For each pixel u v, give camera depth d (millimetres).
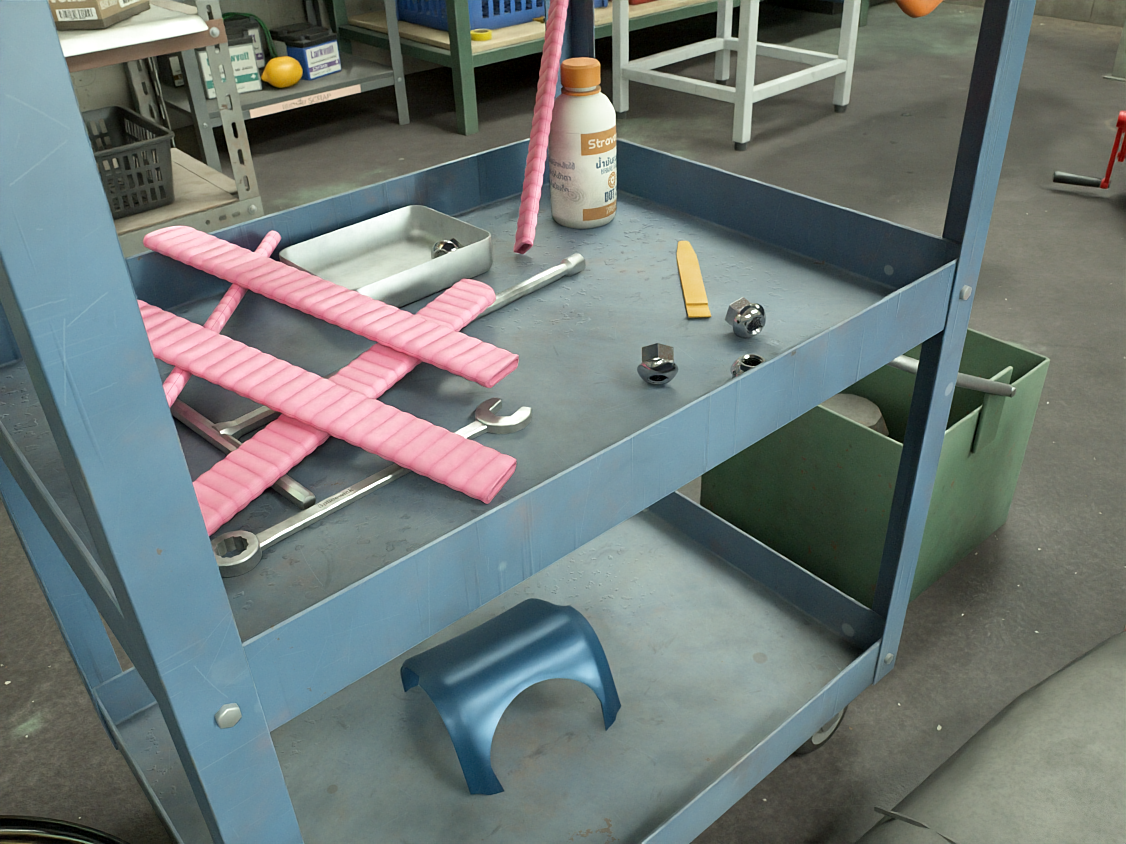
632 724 792
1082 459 1231
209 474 493
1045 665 953
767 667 836
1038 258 1734
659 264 730
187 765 380
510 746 778
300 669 381
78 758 905
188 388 604
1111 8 3222
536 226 802
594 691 779
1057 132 2320
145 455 298
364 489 503
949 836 675
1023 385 991
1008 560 1081
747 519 1107
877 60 2953
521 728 793
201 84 2194
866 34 3249
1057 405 1336
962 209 622
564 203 783
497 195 852
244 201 1823
